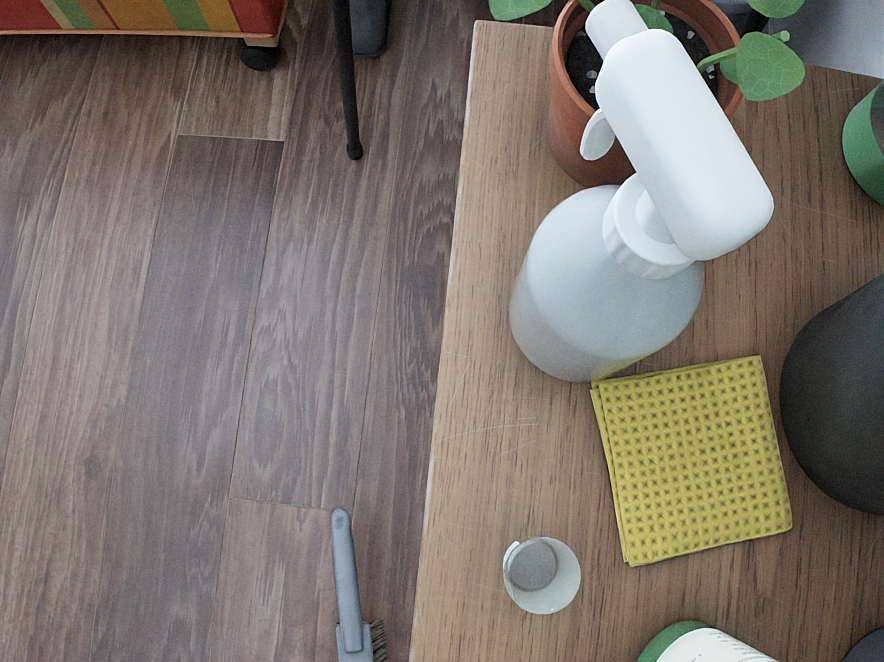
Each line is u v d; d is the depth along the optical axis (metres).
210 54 0.860
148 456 0.759
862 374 0.280
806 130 0.403
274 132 0.837
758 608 0.348
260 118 0.841
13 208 0.820
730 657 0.271
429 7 0.872
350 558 0.668
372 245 0.807
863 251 0.387
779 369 0.373
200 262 0.804
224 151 0.832
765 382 0.365
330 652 0.718
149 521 0.745
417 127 0.837
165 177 0.826
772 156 0.399
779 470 0.355
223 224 0.813
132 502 0.749
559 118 0.354
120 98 0.849
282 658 0.716
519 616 0.348
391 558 0.737
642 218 0.224
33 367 0.779
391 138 0.834
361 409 0.769
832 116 0.405
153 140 0.836
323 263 0.803
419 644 0.346
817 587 0.349
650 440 0.360
